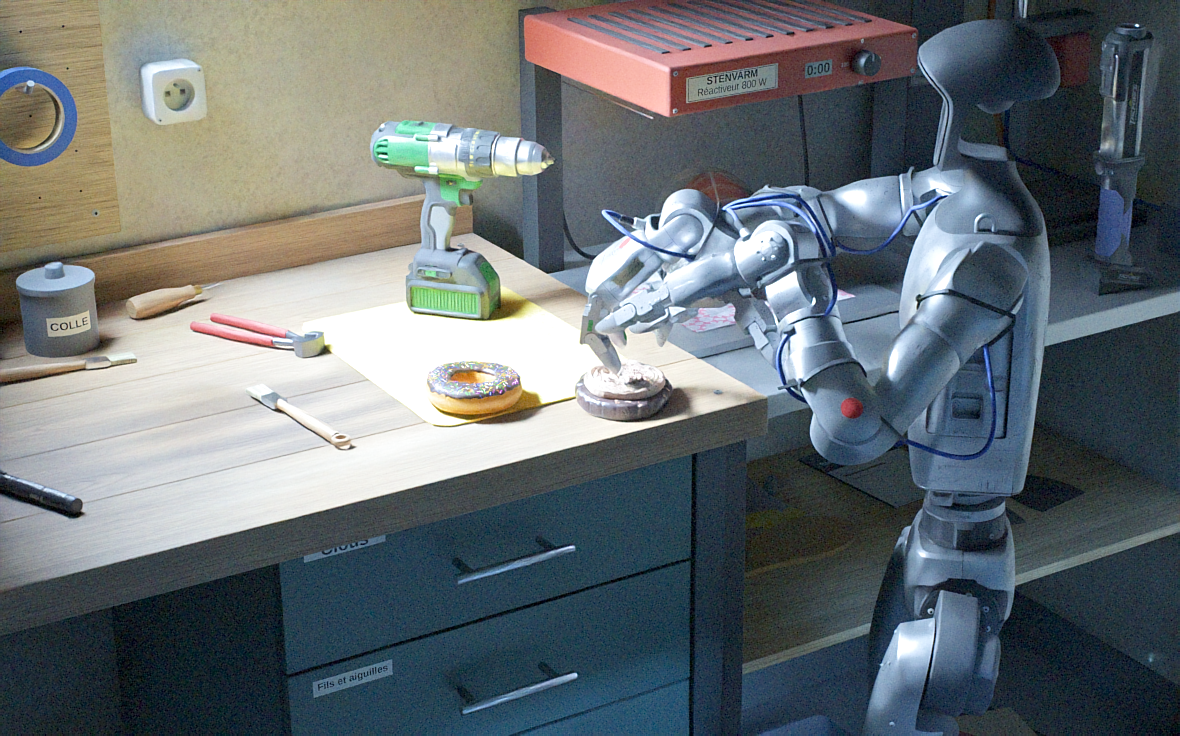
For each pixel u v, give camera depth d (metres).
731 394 2.289
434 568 2.188
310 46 2.634
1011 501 3.056
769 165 3.073
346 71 2.671
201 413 2.256
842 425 1.938
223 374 2.359
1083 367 3.319
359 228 2.727
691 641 2.418
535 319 2.501
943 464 2.167
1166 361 3.158
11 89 2.391
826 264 2.021
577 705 2.353
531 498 2.224
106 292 2.574
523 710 2.314
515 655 2.283
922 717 2.233
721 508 2.366
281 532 2.016
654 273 2.204
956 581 2.234
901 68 2.593
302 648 2.135
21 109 2.451
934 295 1.995
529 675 2.302
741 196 2.658
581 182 2.912
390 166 2.471
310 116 2.665
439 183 2.470
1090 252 2.902
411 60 2.714
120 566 1.938
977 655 2.173
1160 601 3.278
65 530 1.997
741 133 3.028
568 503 2.252
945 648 2.171
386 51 2.691
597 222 2.948
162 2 2.516
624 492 2.288
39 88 2.454
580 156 2.897
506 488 2.138
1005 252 2.047
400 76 2.713
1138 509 3.027
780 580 2.836
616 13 2.669
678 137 2.972
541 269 2.813
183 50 2.549
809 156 3.107
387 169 2.748
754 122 3.033
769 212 2.215
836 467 3.162
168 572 1.966
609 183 2.937
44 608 1.912
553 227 2.801
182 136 2.585
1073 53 2.900
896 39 2.573
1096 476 3.132
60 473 2.117
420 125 2.459
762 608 2.764
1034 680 3.475
